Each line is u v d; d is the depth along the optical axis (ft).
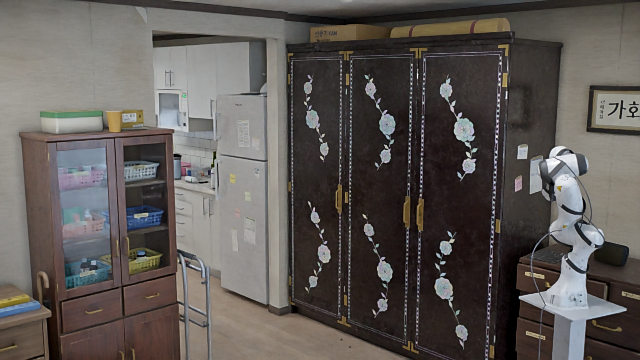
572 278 9.504
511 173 11.454
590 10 11.791
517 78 11.208
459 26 12.218
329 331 14.979
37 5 10.769
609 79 11.679
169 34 22.057
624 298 10.370
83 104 11.530
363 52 13.311
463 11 13.677
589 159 12.112
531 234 12.287
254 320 15.649
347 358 13.536
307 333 14.859
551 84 12.143
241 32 13.813
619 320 10.469
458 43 11.646
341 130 14.035
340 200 14.293
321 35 14.577
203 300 17.049
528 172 11.905
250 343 14.291
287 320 15.654
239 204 16.695
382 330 13.798
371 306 13.960
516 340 11.827
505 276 11.747
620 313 10.446
